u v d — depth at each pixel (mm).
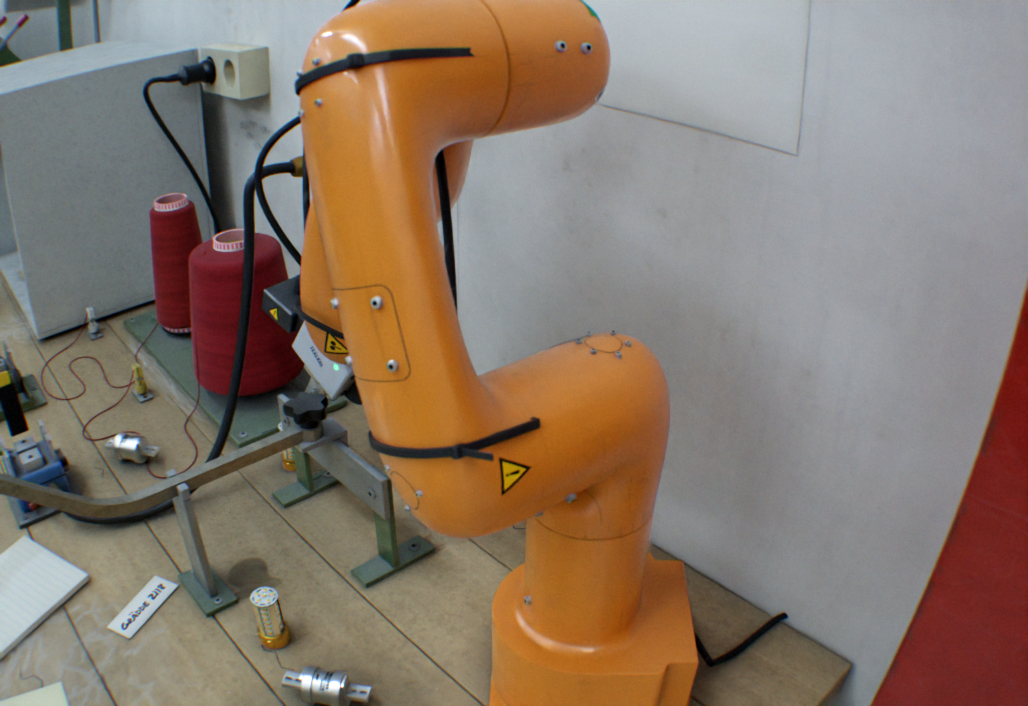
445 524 406
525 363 445
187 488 602
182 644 610
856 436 548
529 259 752
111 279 1109
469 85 377
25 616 604
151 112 1013
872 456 542
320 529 749
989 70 392
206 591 657
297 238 1086
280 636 611
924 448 507
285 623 623
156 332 1078
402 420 386
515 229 753
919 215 461
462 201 797
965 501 253
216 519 754
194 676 581
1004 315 435
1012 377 228
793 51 488
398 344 373
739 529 661
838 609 602
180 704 555
